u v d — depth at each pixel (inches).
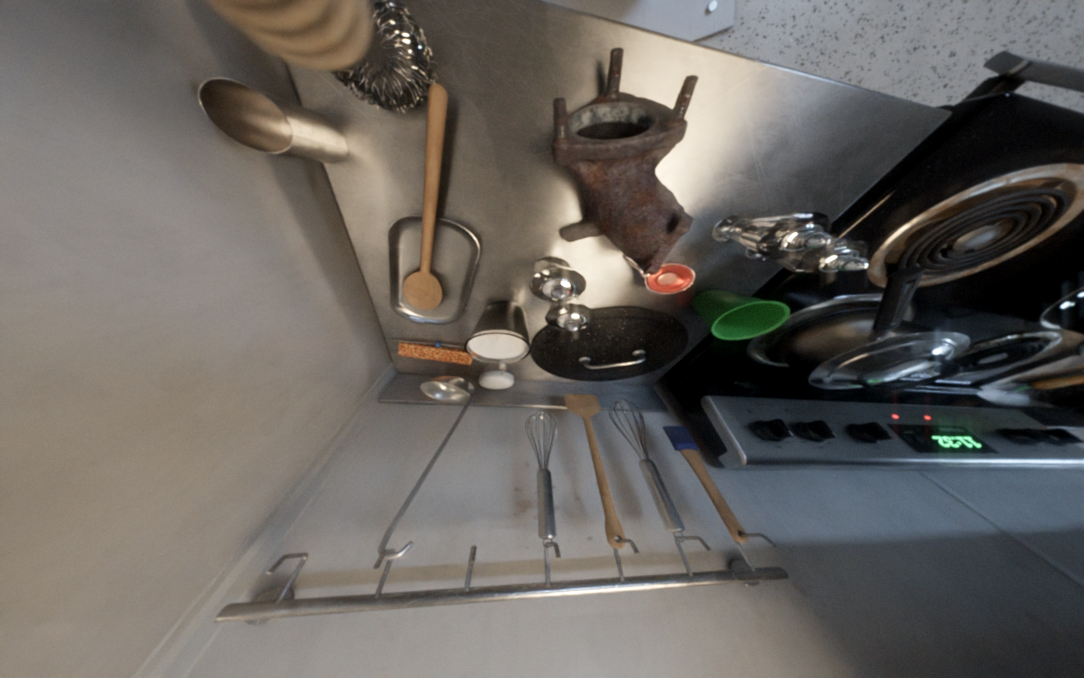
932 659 10.97
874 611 12.16
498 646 9.65
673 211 9.55
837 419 19.99
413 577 11.01
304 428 13.09
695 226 12.62
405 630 9.68
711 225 12.61
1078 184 11.65
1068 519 18.41
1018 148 10.56
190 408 7.95
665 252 9.87
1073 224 13.32
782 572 11.60
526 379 23.15
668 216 9.51
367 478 14.32
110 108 5.51
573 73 8.41
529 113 9.13
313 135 8.11
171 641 8.49
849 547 14.60
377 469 14.83
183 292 7.28
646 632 10.51
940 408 23.07
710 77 8.60
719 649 10.37
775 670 10.07
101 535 6.51
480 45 7.87
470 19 7.48
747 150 10.25
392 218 11.76
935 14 25.81
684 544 13.57
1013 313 18.65
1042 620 12.76
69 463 5.80
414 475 14.82
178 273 7.10
